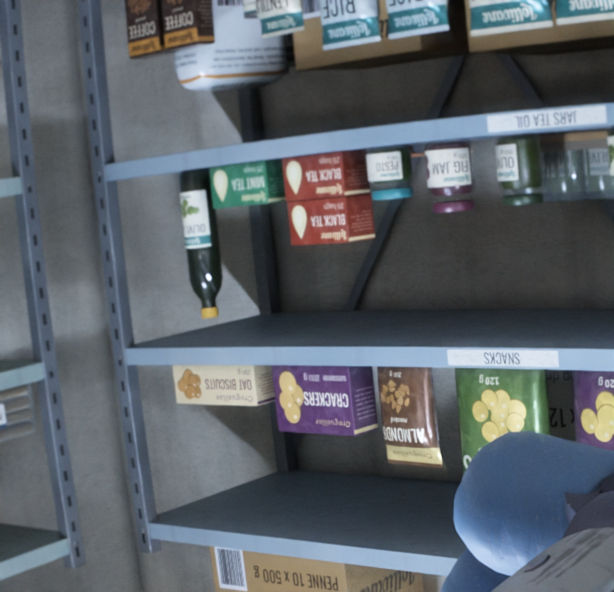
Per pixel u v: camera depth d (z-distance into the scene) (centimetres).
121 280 254.3
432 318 253.5
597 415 204.4
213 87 243.6
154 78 296.7
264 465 307.8
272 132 281.5
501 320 241.5
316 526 251.8
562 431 225.4
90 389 324.5
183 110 294.1
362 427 232.1
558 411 224.8
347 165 219.1
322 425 235.0
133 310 319.5
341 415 231.6
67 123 309.2
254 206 284.3
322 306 286.2
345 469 294.4
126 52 299.6
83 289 319.5
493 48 212.7
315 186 222.6
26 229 244.3
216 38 238.4
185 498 325.7
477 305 264.3
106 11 300.0
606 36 201.7
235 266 297.2
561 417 224.7
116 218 251.5
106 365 328.0
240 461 311.8
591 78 237.3
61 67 305.3
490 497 14.0
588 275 248.9
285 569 265.1
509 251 256.9
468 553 15.6
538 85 243.6
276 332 255.4
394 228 270.4
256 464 309.1
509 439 14.3
